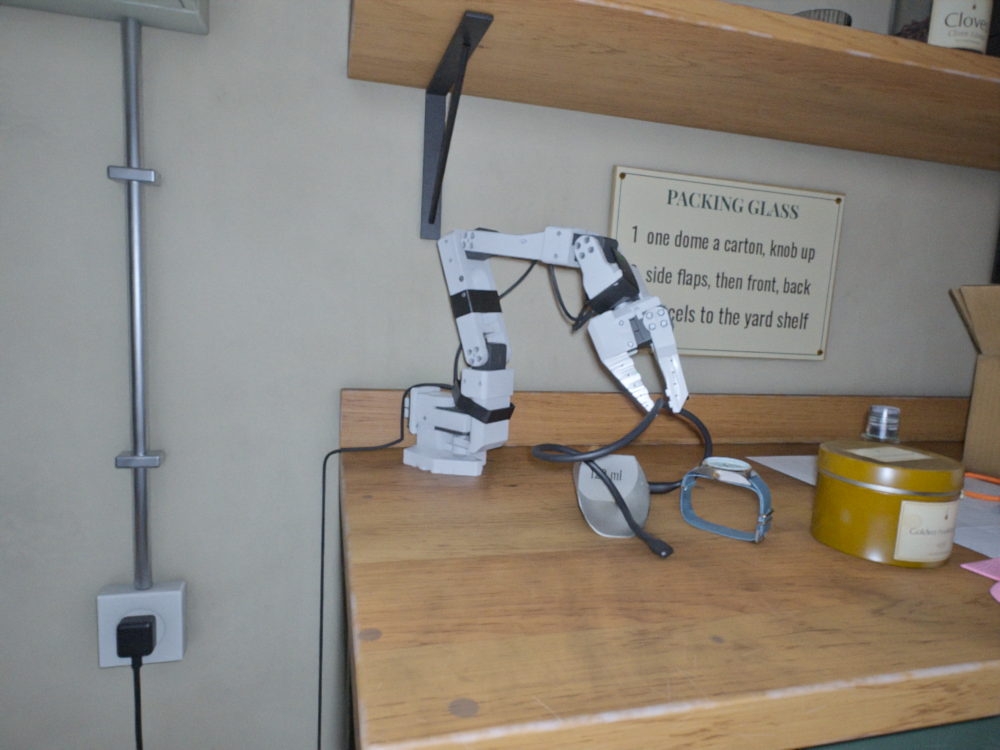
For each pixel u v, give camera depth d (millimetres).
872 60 569
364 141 714
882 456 504
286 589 763
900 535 473
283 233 706
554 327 807
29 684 702
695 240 837
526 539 490
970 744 398
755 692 310
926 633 377
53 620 699
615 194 798
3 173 629
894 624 386
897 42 566
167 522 716
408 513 533
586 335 820
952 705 345
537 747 278
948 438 984
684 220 828
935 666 342
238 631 755
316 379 737
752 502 617
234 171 684
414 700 289
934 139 805
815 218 881
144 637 673
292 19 678
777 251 872
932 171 930
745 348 881
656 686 310
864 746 373
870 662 342
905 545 473
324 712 798
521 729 276
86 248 657
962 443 977
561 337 811
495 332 669
